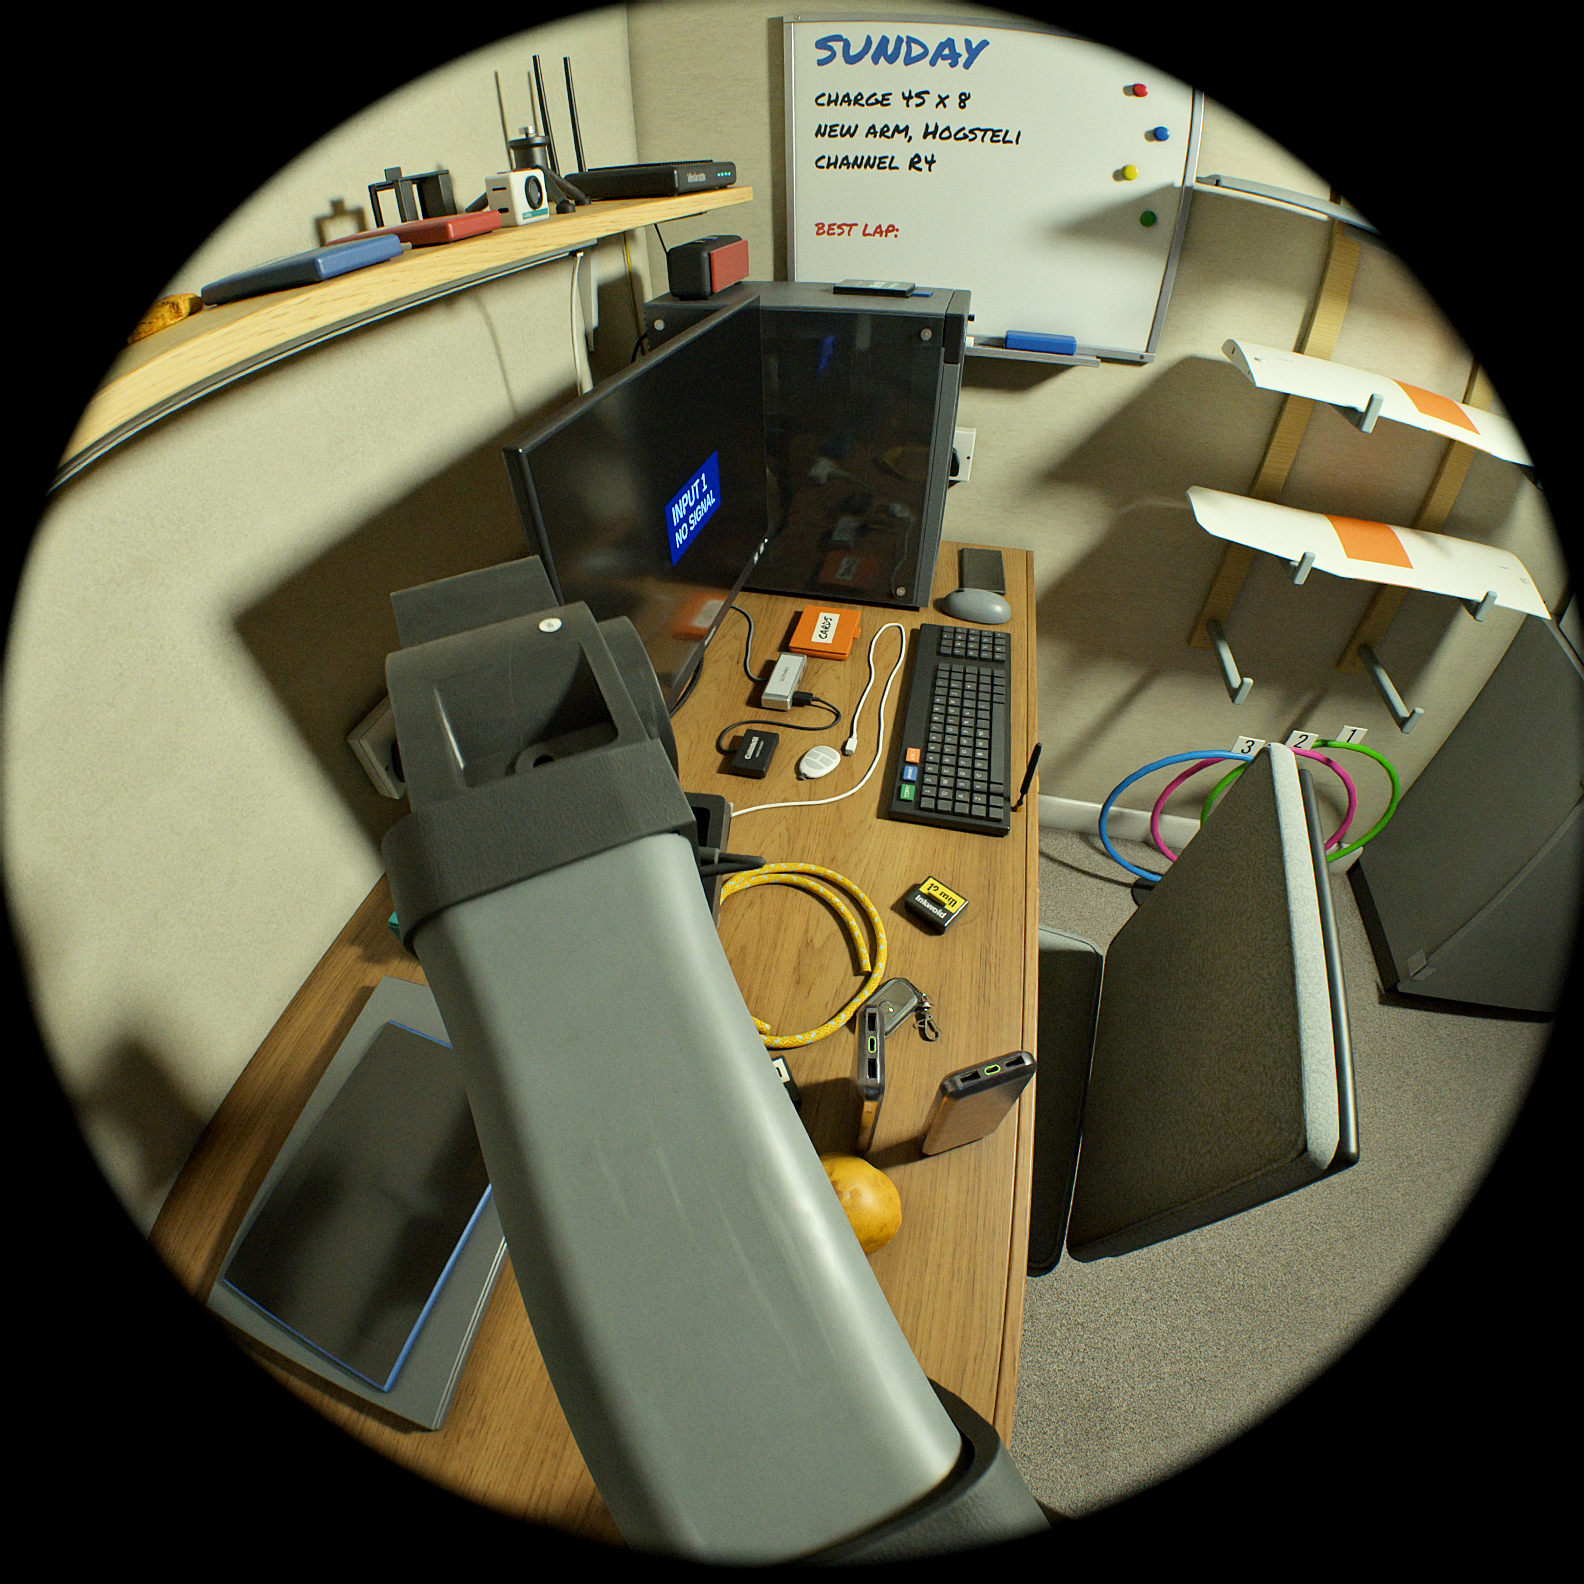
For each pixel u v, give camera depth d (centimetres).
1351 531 99.1
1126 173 81.6
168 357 24.5
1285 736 140.6
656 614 64.8
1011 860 74.7
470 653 15.8
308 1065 58.5
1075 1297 102.8
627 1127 10.8
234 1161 51.9
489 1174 10.8
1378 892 146.1
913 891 70.1
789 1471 8.2
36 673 36.4
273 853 59.3
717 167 75.8
